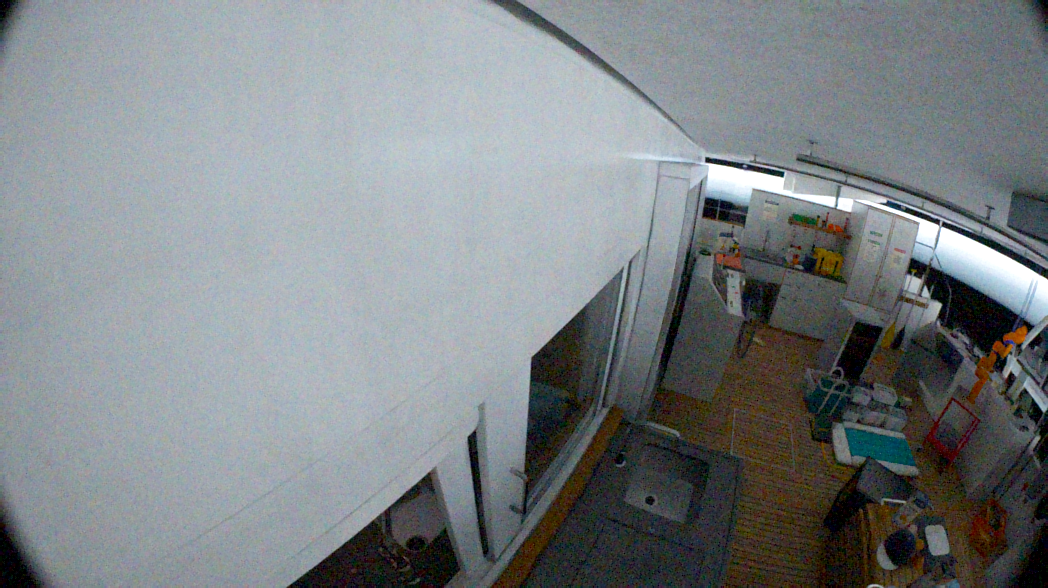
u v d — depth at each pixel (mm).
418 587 638
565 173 429
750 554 1245
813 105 348
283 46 119
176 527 89
